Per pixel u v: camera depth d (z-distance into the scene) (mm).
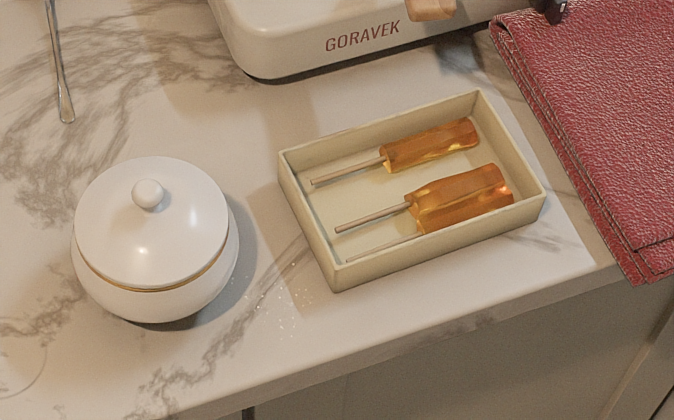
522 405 1052
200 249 628
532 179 711
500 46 795
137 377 660
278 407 814
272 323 682
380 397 897
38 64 776
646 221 706
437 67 791
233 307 687
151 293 625
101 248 624
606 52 778
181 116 759
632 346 1030
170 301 631
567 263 714
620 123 746
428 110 739
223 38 795
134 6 807
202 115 760
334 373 693
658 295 945
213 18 804
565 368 1010
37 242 704
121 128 751
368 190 731
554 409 1100
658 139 742
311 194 728
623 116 749
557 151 753
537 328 902
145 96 766
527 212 711
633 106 755
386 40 768
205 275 634
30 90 764
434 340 710
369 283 700
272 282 697
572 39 779
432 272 706
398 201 728
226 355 670
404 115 732
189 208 634
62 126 750
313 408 841
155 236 622
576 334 948
